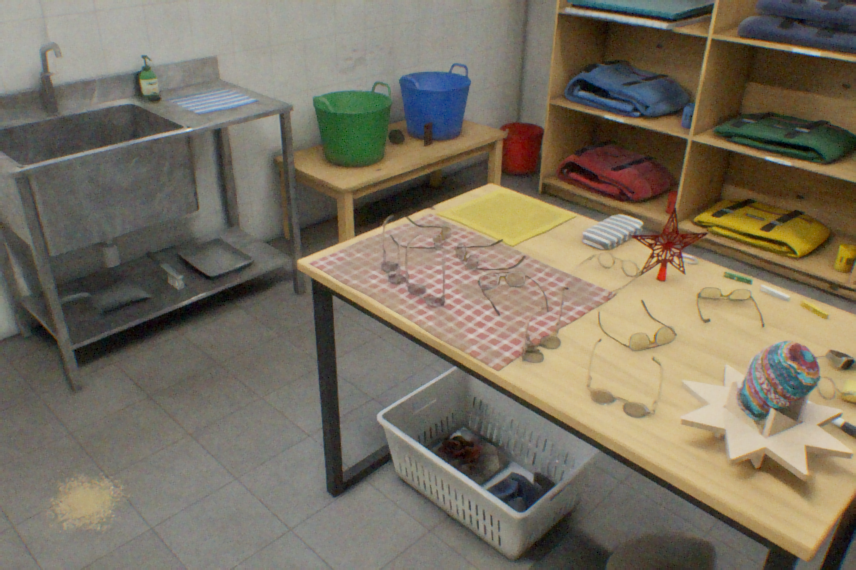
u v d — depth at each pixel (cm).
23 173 241.1
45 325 291.7
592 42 438.3
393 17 403.7
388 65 413.6
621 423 141.9
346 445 259.5
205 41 331.3
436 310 176.8
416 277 190.7
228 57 342.2
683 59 417.2
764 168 405.8
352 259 199.0
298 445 259.3
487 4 452.8
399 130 396.7
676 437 138.6
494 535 216.3
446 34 437.1
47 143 290.0
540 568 215.1
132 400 279.8
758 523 121.4
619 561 198.6
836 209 386.3
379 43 403.3
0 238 294.0
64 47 290.4
